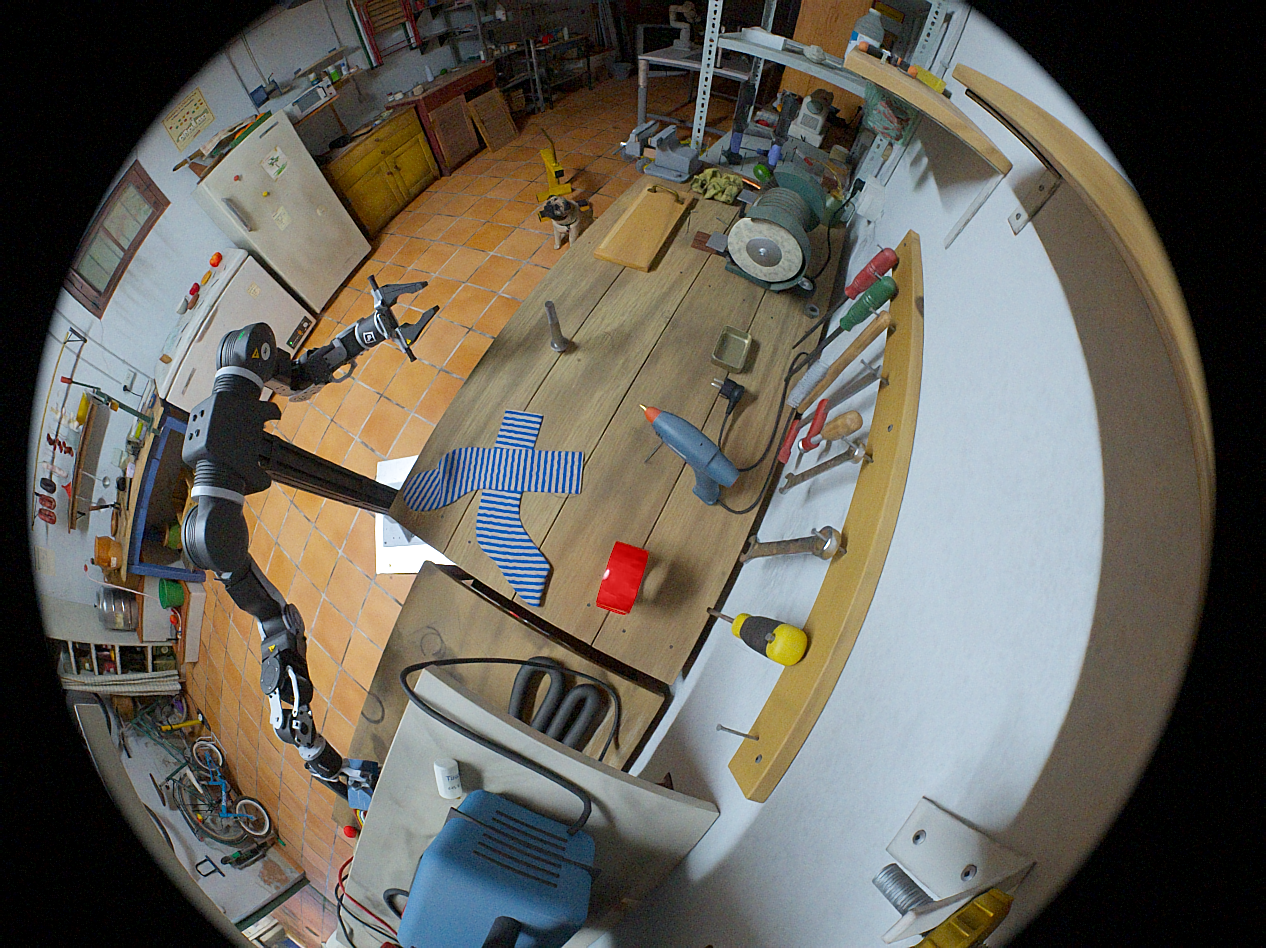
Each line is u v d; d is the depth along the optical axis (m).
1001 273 0.151
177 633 1.116
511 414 0.649
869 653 0.202
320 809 1.120
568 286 0.714
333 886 0.918
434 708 0.256
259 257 1.126
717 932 0.115
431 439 0.644
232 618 1.363
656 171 0.799
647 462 0.631
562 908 0.124
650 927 0.165
